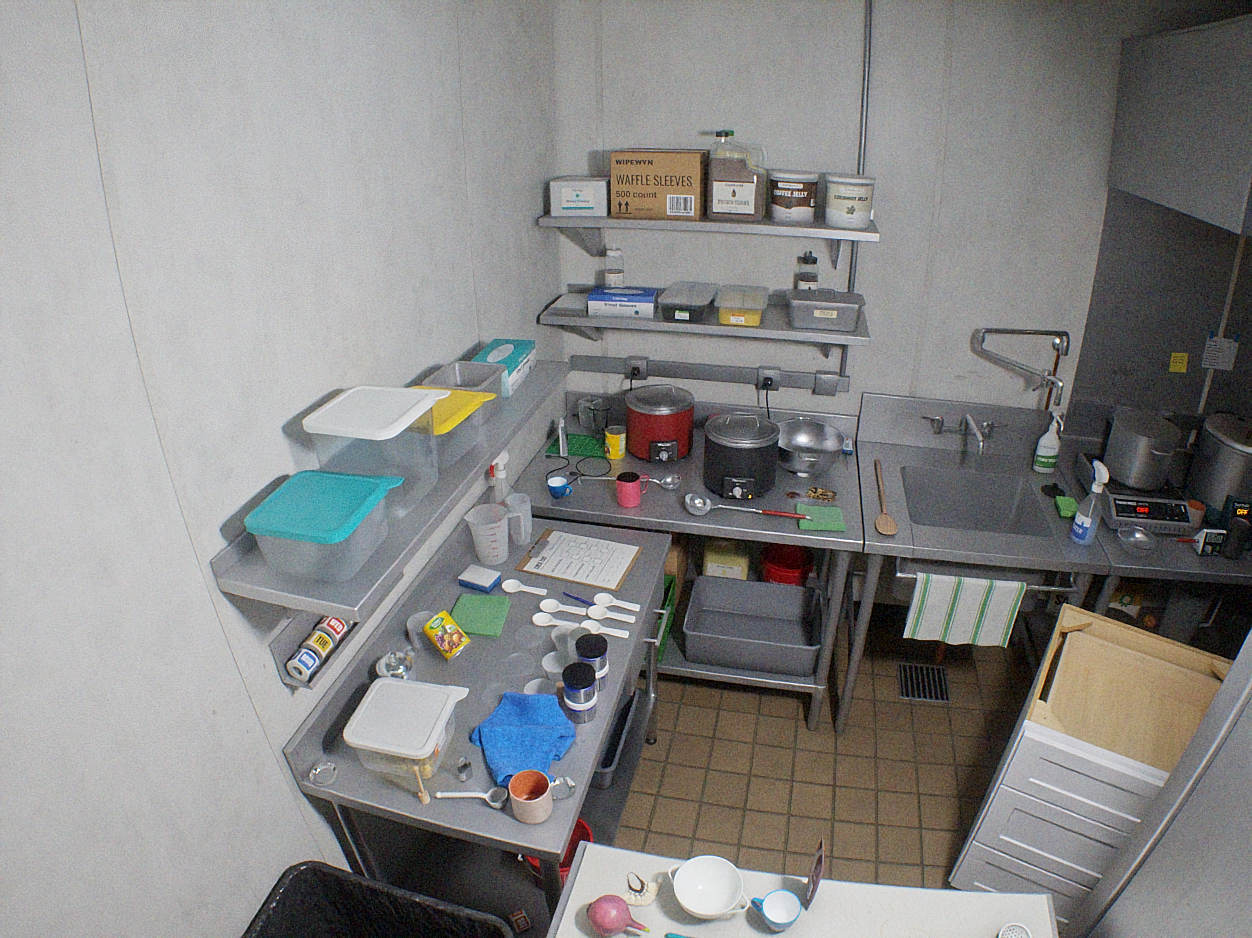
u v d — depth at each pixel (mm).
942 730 2618
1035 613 2849
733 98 2413
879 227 2494
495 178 2147
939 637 2238
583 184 2432
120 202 881
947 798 2328
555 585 2044
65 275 810
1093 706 1825
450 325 1979
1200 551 2042
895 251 2518
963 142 2290
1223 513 2120
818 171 2459
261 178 1172
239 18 1029
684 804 2381
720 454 2393
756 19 2271
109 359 907
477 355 1926
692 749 2603
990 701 2731
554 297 2804
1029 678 2827
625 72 2452
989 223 2388
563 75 2503
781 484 2542
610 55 2435
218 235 1093
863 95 2285
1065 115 2151
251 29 1063
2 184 692
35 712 795
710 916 1102
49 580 825
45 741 808
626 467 2666
